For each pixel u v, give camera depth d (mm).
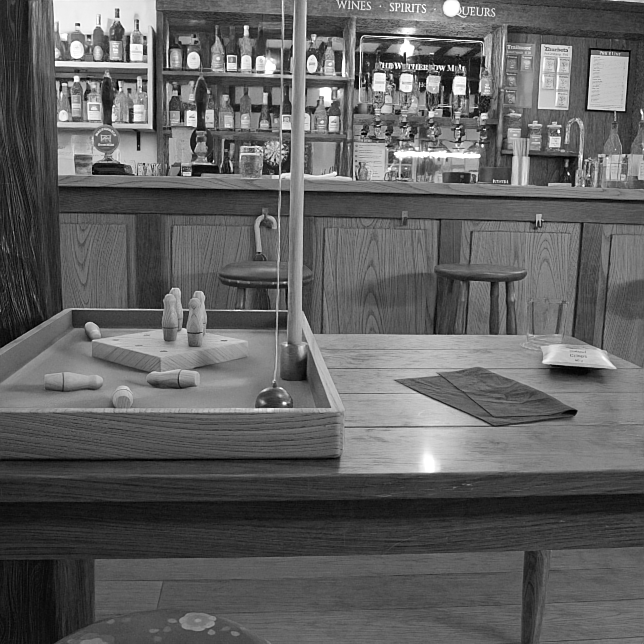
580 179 3459
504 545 846
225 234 3001
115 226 2958
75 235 2950
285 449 799
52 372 1093
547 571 1610
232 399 972
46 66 1481
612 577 1999
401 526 831
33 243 1438
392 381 1163
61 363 1152
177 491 756
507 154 4922
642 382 1189
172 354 1105
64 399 952
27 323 1462
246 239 3011
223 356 1183
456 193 2967
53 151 1542
